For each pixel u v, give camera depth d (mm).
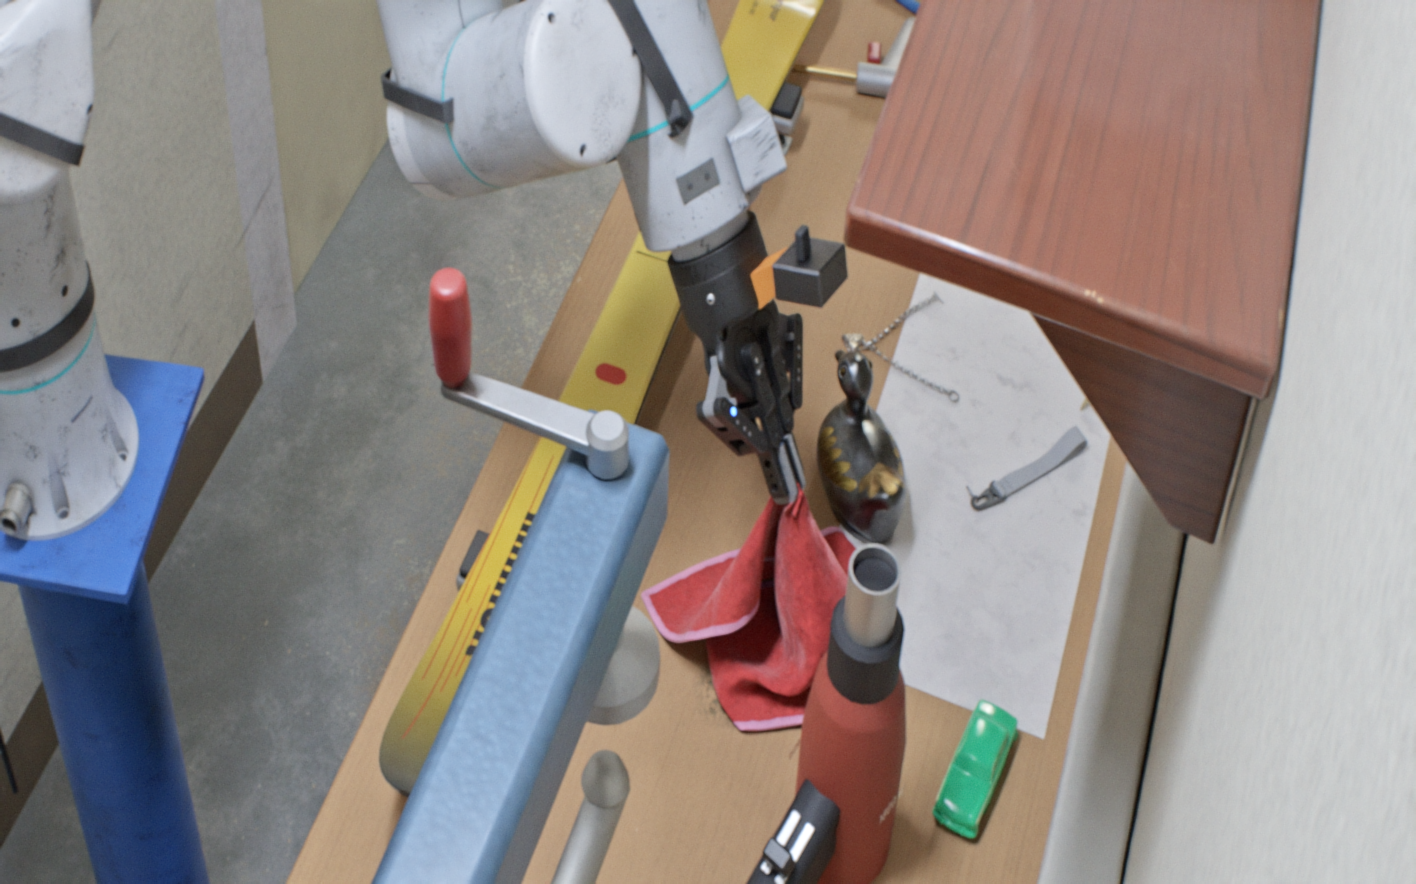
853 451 1586
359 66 3165
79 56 1304
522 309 3102
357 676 2691
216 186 2717
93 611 1679
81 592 1565
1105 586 1456
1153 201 955
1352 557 524
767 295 1367
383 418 2969
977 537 1611
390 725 1419
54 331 1490
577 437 907
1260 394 903
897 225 945
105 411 1593
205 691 2678
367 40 3172
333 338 3071
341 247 3193
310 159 3068
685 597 1575
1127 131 987
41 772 2598
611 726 1507
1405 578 426
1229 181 965
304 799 2576
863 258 1809
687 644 1552
